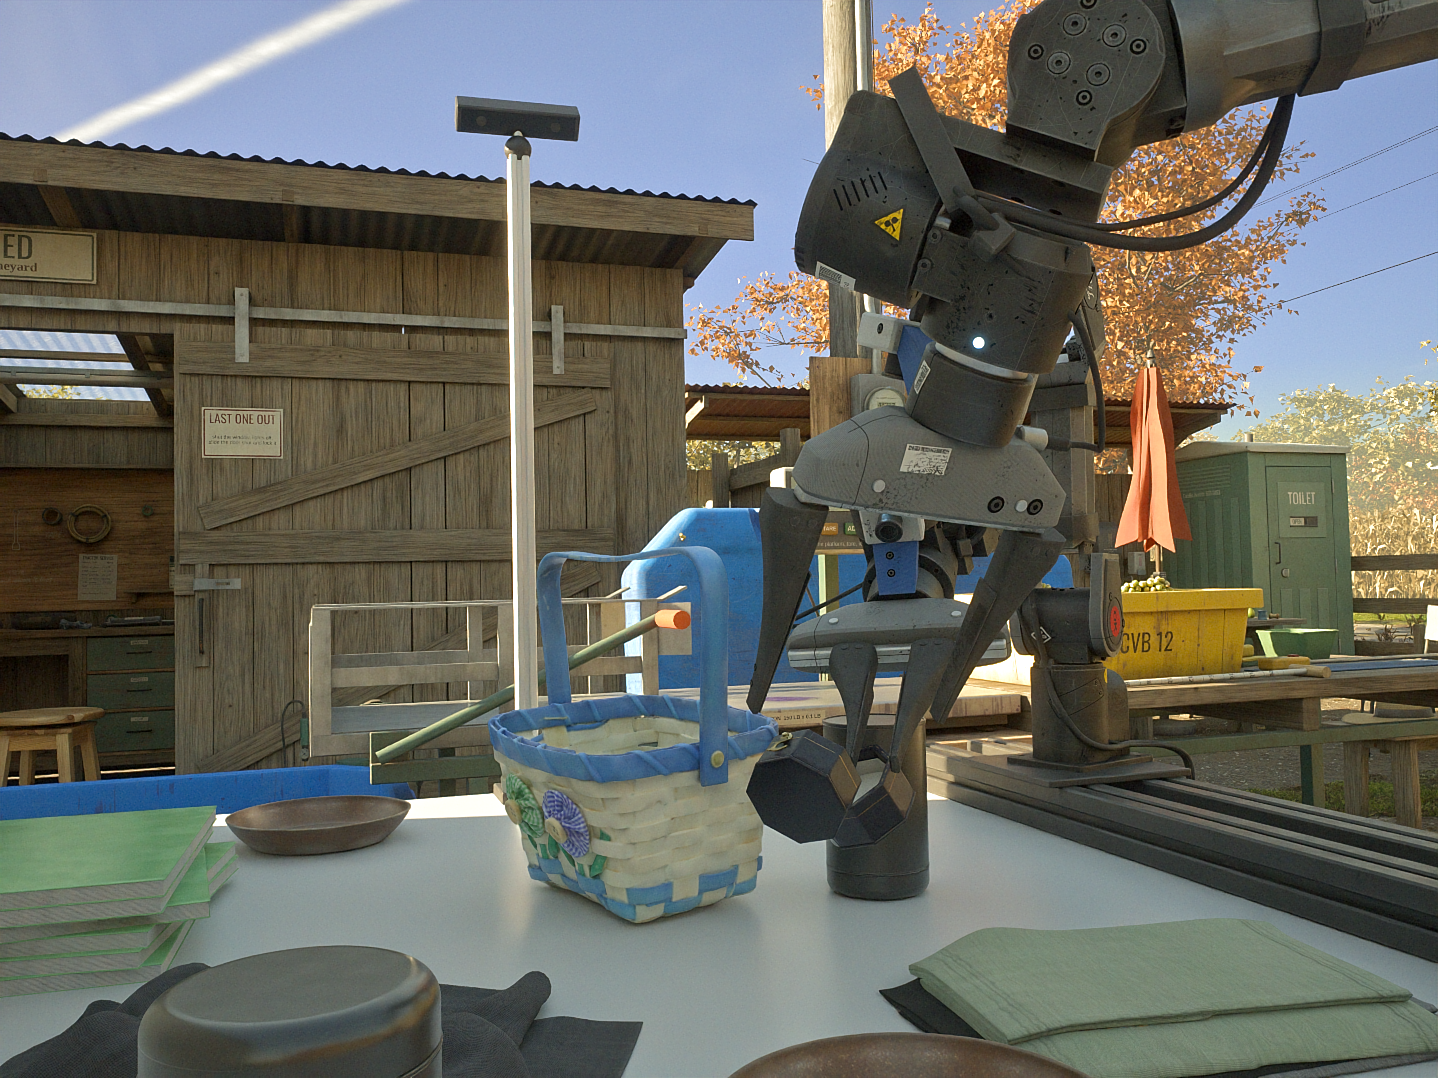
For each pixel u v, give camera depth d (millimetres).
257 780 2504
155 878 643
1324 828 783
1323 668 2397
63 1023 577
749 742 736
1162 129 475
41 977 623
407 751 1822
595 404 5137
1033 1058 452
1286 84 465
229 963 302
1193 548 10629
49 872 662
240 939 711
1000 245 446
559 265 5178
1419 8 429
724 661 713
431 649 4844
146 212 4825
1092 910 732
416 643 4846
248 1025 258
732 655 2846
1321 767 3070
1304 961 564
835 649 688
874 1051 472
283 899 801
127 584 7239
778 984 611
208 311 4662
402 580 4840
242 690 4625
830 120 4896
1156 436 7961
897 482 498
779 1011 572
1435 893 619
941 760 1119
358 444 4809
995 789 1041
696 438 9724
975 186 508
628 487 5233
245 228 5034
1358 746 4699
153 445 7335
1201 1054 478
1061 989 533
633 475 5243
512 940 697
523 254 1183
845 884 770
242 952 685
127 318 4613
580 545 5065
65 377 6230
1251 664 2729
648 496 5264
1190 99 454
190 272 4692
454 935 709
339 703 4718
